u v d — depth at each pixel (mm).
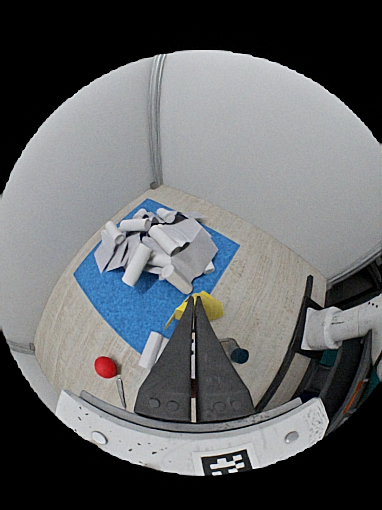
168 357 51
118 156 271
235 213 464
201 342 65
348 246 246
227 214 468
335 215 228
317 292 360
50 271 226
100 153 208
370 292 470
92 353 205
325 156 139
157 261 271
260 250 409
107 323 255
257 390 211
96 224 360
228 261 371
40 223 141
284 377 226
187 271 304
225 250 387
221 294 330
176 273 257
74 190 210
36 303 165
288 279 371
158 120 249
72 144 104
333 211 226
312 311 294
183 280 278
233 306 318
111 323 254
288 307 328
